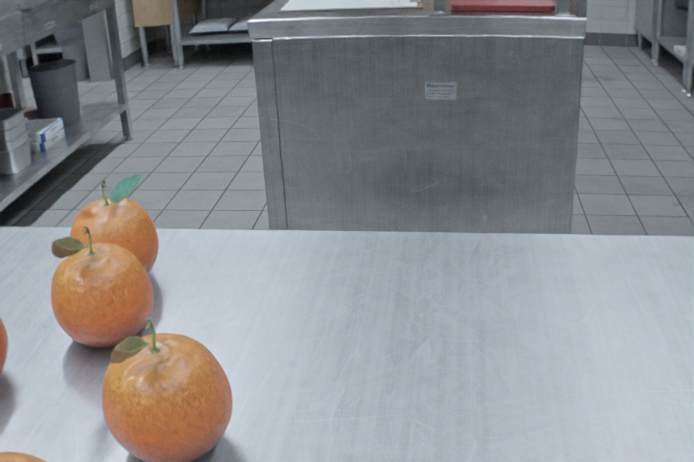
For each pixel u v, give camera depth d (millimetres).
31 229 652
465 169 1644
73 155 3583
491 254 573
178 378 354
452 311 503
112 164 3430
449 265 560
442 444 387
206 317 509
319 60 1573
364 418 409
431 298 520
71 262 457
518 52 1514
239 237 618
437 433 395
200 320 506
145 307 472
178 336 382
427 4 1636
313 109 1624
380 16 1517
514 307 504
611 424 391
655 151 3298
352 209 1721
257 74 1604
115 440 397
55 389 439
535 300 510
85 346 481
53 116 3349
